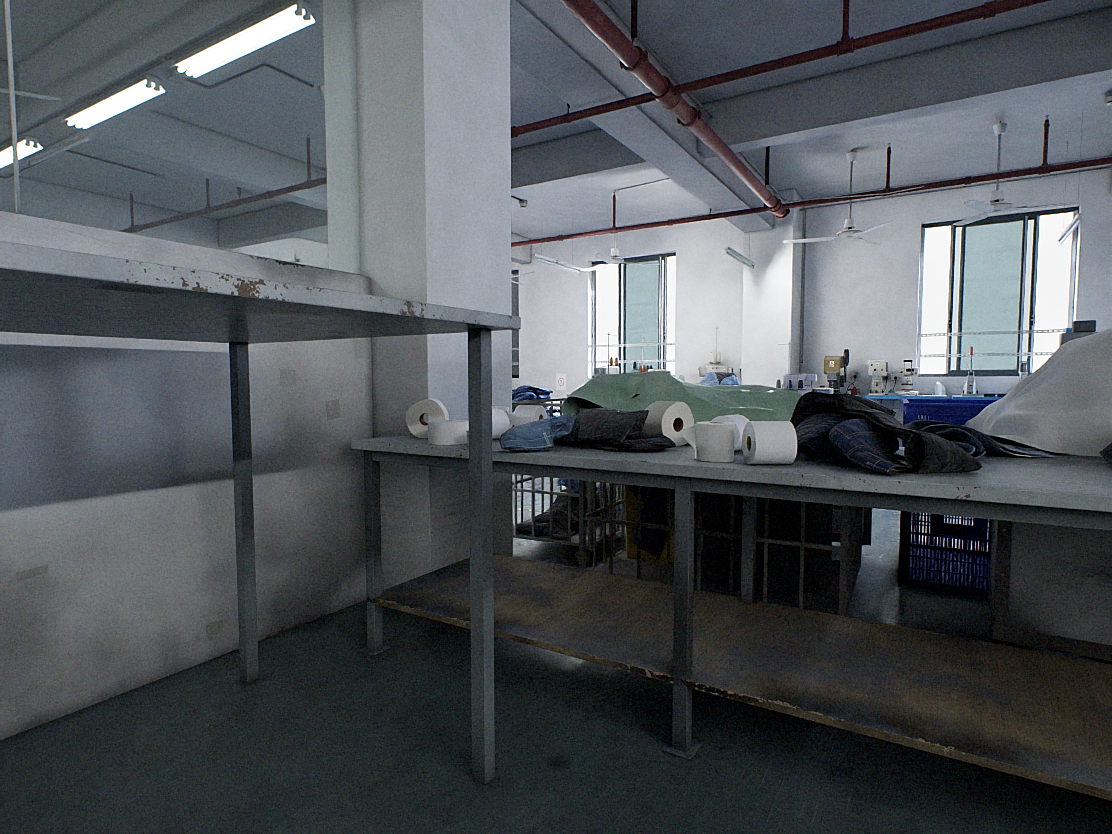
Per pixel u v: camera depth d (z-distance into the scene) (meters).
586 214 9.642
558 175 6.626
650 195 8.653
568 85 4.338
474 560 1.488
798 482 1.415
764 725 1.766
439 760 1.606
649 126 5.043
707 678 1.623
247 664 2.014
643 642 1.845
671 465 1.573
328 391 2.572
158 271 0.800
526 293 11.441
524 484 5.829
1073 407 1.901
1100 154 7.106
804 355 8.985
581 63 4.036
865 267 8.513
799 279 8.834
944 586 2.883
